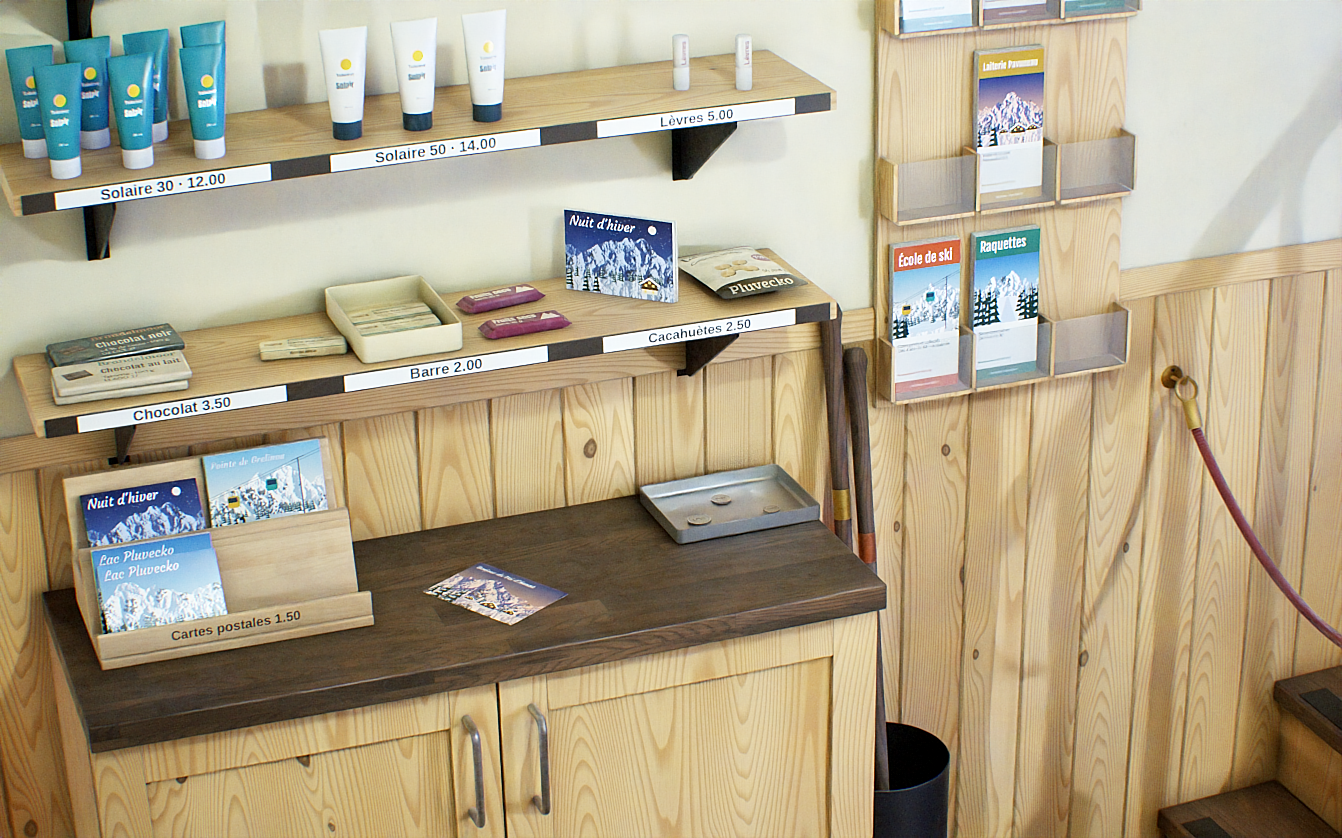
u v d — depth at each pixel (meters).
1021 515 3.783
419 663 3.095
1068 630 3.887
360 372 3.095
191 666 3.089
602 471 3.509
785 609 3.233
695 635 3.199
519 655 3.119
